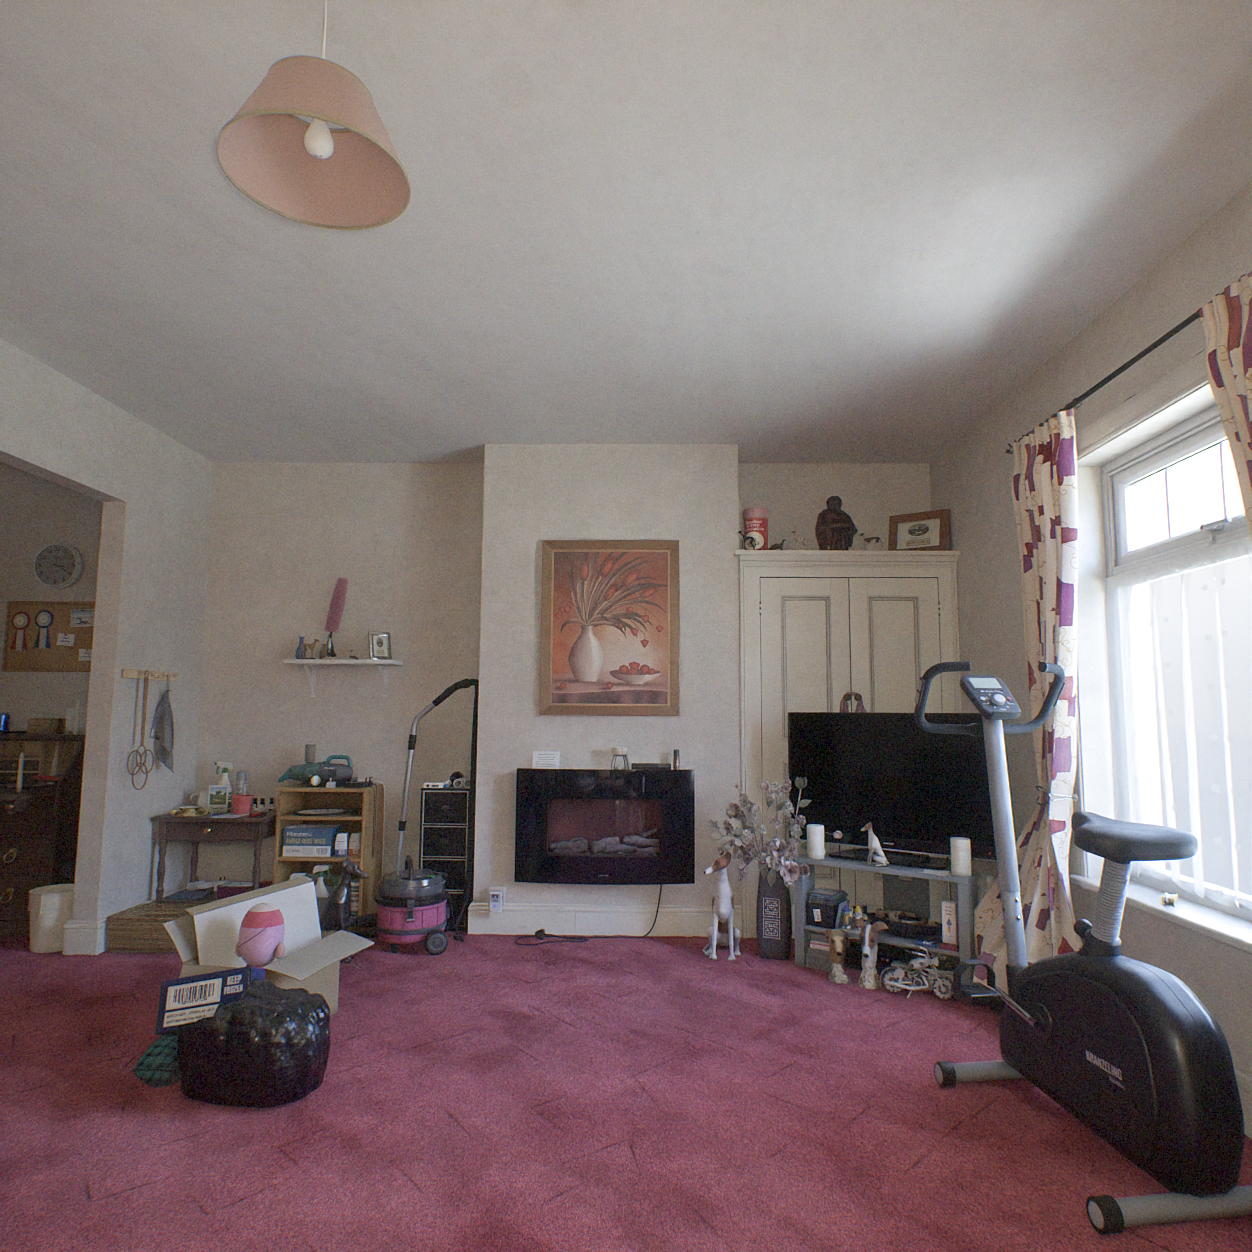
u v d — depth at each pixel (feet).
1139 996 6.702
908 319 10.317
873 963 11.674
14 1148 7.215
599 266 9.139
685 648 14.743
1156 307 9.029
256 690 15.956
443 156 7.347
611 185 7.736
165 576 14.796
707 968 12.447
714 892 13.144
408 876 13.210
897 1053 9.362
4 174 7.632
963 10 5.792
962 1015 10.562
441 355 11.443
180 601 15.278
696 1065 9.008
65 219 8.326
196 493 15.806
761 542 15.178
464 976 11.998
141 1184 6.679
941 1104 8.140
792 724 13.670
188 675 15.557
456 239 8.635
